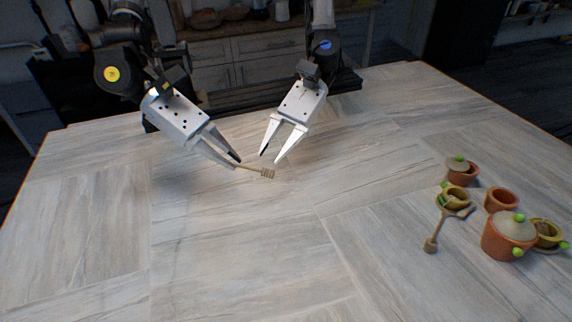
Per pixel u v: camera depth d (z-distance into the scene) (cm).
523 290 50.9
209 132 59.5
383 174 73.8
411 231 61.0
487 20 292.0
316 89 65.8
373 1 240.1
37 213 70.2
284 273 55.6
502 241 51.4
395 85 107.8
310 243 60.1
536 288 51.1
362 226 62.5
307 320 49.1
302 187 72.0
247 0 204.7
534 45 358.2
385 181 72.0
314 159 79.5
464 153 78.1
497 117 89.5
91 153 86.7
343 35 419.1
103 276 57.1
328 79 67.0
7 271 59.0
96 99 212.8
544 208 63.5
